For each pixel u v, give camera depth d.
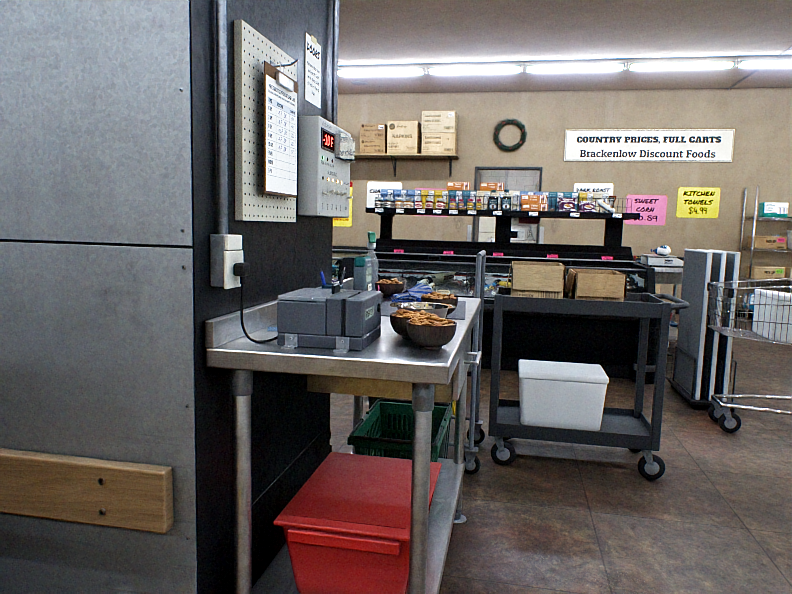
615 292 2.848
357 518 1.503
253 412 1.616
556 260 5.518
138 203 1.283
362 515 1.519
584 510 2.567
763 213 8.217
